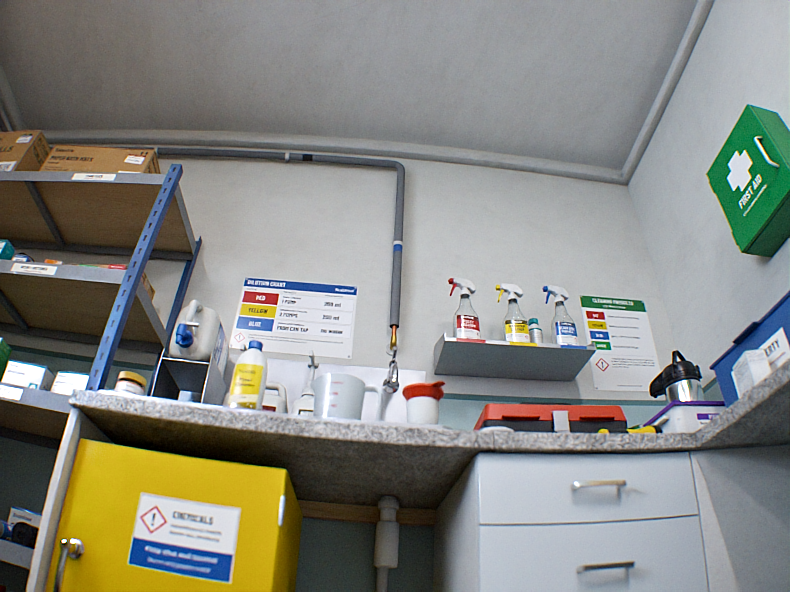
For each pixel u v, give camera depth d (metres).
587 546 0.931
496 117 2.320
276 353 1.783
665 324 1.973
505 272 2.061
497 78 2.153
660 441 1.049
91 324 1.671
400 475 1.196
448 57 2.087
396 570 1.399
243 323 1.838
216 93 2.262
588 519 0.964
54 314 1.636
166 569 0.875
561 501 0.985
